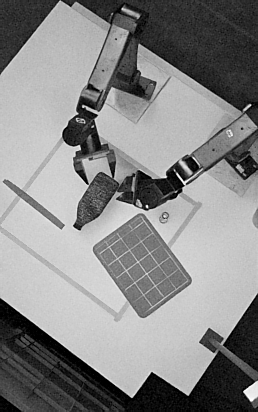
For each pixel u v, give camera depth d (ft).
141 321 5.265
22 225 5.448
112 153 4.592
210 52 8.327
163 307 5.285
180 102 5.644
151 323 5.260
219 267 5.342
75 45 5.773
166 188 4.021
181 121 5.608
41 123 5.629
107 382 7.338
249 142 4.594
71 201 5.482
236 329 7.605
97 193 4.756
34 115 5.646
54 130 5.614
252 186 5.477
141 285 5.316
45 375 4.931
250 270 5.332
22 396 4.131
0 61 8.359
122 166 5.536
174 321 5.260
